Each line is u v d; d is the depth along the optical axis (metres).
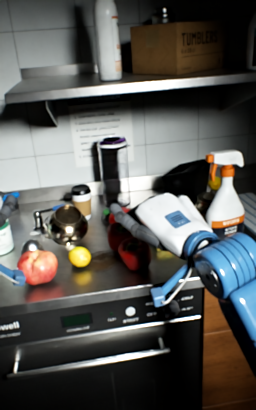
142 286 0.870
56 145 1.297
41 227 1.161
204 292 0.928
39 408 1.004
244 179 1.436
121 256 0.909
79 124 1.278
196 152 1.388
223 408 1.122
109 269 0.939
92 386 1.000
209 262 0.529
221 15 1.206
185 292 0.916
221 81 0.913
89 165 1.343
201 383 1.072
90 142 1.309
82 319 0.900
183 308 0.936
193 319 0.957
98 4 0.872
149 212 0.682
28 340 0.903
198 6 1.184
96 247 1.042
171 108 1.306
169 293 0.910
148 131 1.327
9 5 1.105
